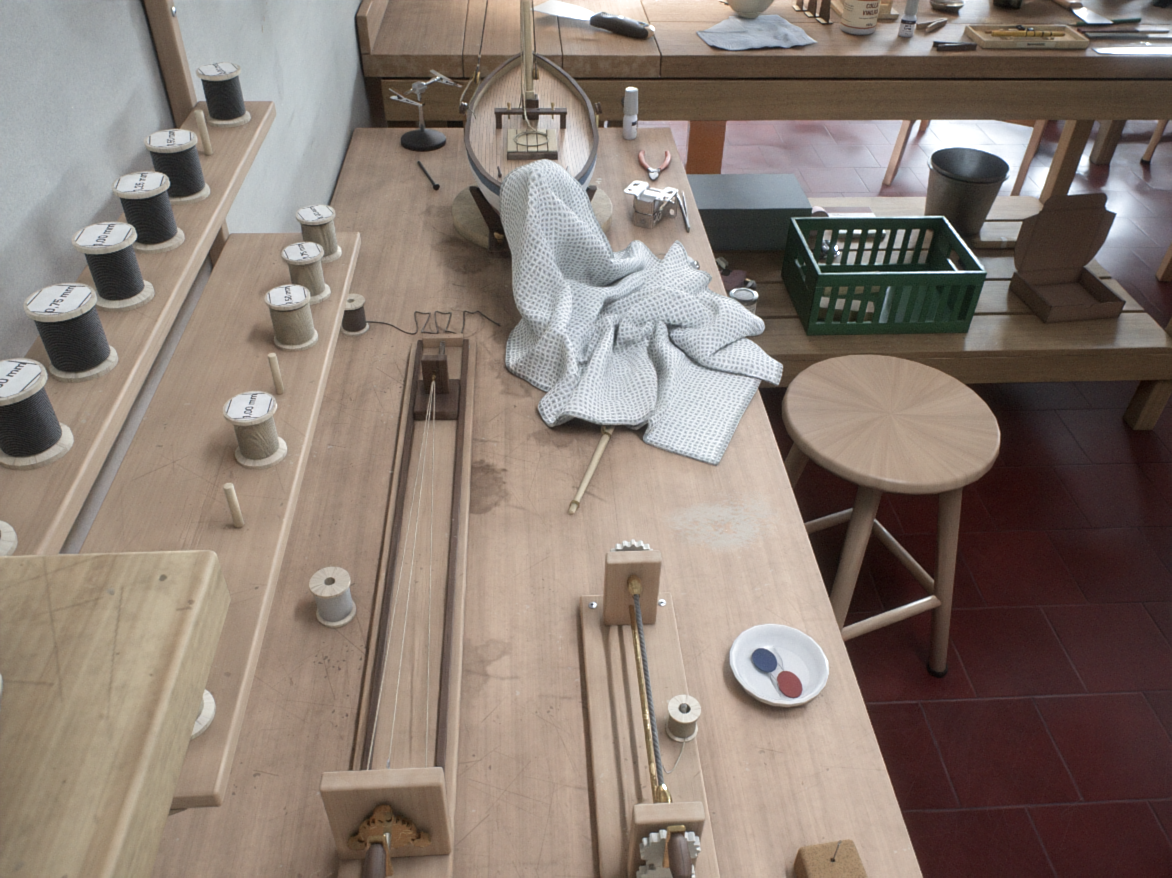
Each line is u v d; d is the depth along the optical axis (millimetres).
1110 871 1423
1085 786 1530
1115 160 3468
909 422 1403
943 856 1434
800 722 675
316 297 711
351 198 1295
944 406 1434
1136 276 2812
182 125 686
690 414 940
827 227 2187
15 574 210
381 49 1589
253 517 537
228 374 641
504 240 1142
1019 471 2121
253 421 546
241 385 632
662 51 1616
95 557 214
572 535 813
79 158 566
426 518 807
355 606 743
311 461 878
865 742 664
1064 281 2263
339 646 717
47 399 398
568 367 932
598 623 724
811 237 2422
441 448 878
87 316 436
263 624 485
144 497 547
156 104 689
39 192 518
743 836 609
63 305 431
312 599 752
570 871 589
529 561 788
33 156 513
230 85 671
